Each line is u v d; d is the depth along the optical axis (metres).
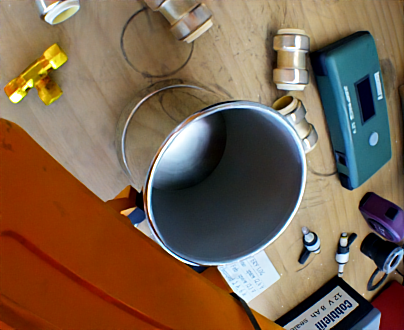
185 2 0.174
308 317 0.350
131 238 0.087
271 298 0.351
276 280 0.331
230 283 0.305
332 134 0.280
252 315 0.113
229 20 0.217
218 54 0.224
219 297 0.107
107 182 0.227
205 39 0.216
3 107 0.179
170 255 0.102
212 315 0.092
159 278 0.083
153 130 0.135
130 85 0.209
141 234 0.095
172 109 0.138
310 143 0.242
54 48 0.168
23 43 0.170
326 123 0.286
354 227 0.366
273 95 0.253
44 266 0.053
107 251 0.072
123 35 0.195
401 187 0.387
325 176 0.310
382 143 0.282
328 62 0.227
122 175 0.230
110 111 0.210
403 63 0.305
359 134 0.263
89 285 0.059
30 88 0.177
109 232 0.079
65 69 0.188
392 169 0.360
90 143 0.213
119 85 0.206
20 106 0.184
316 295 0.376
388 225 0.305
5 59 0.169
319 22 0.245
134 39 0.198
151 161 0.111
